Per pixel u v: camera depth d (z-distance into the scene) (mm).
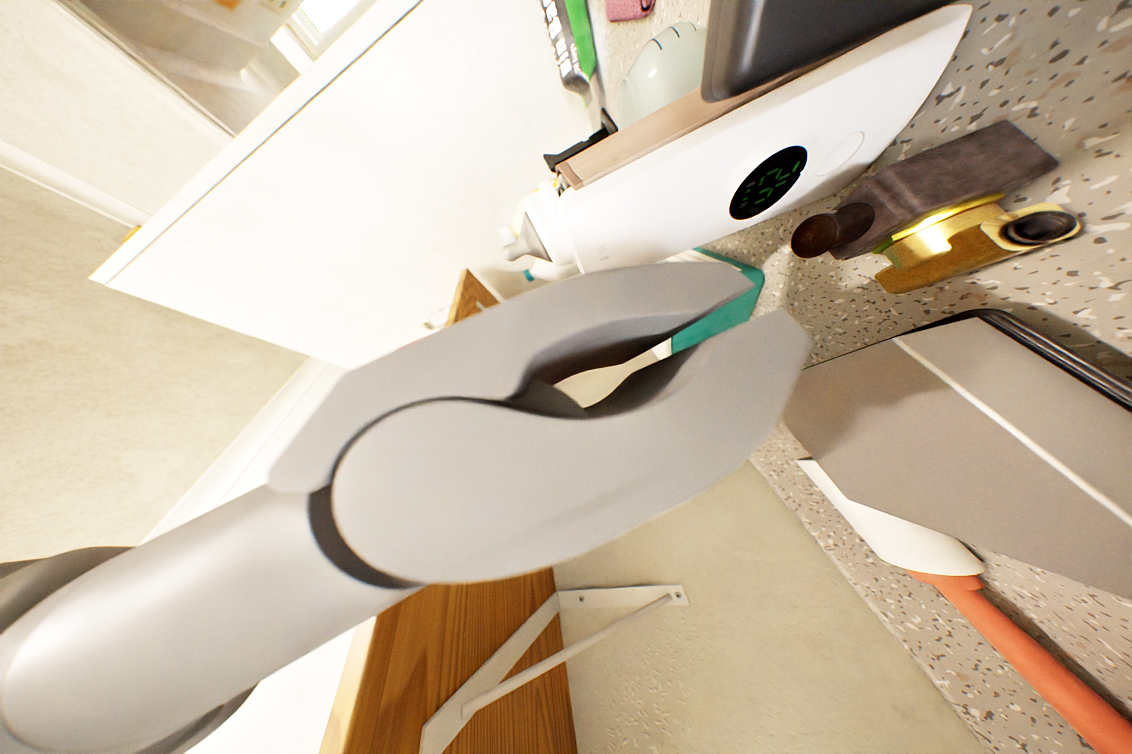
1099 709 125
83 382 754
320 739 315
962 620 191
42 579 57
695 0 157
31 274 760
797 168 107
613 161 114
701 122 102
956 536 110
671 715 225
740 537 281
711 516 303
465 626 191
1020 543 89
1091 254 80
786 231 175
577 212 114
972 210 85
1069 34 68
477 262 601
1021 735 159
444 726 149
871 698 194
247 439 999
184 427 881
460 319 429
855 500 161
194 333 1012
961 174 84
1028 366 80
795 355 54
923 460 107
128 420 791
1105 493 67
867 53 85
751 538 277
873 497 145
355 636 146
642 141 113
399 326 759
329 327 721
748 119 93
